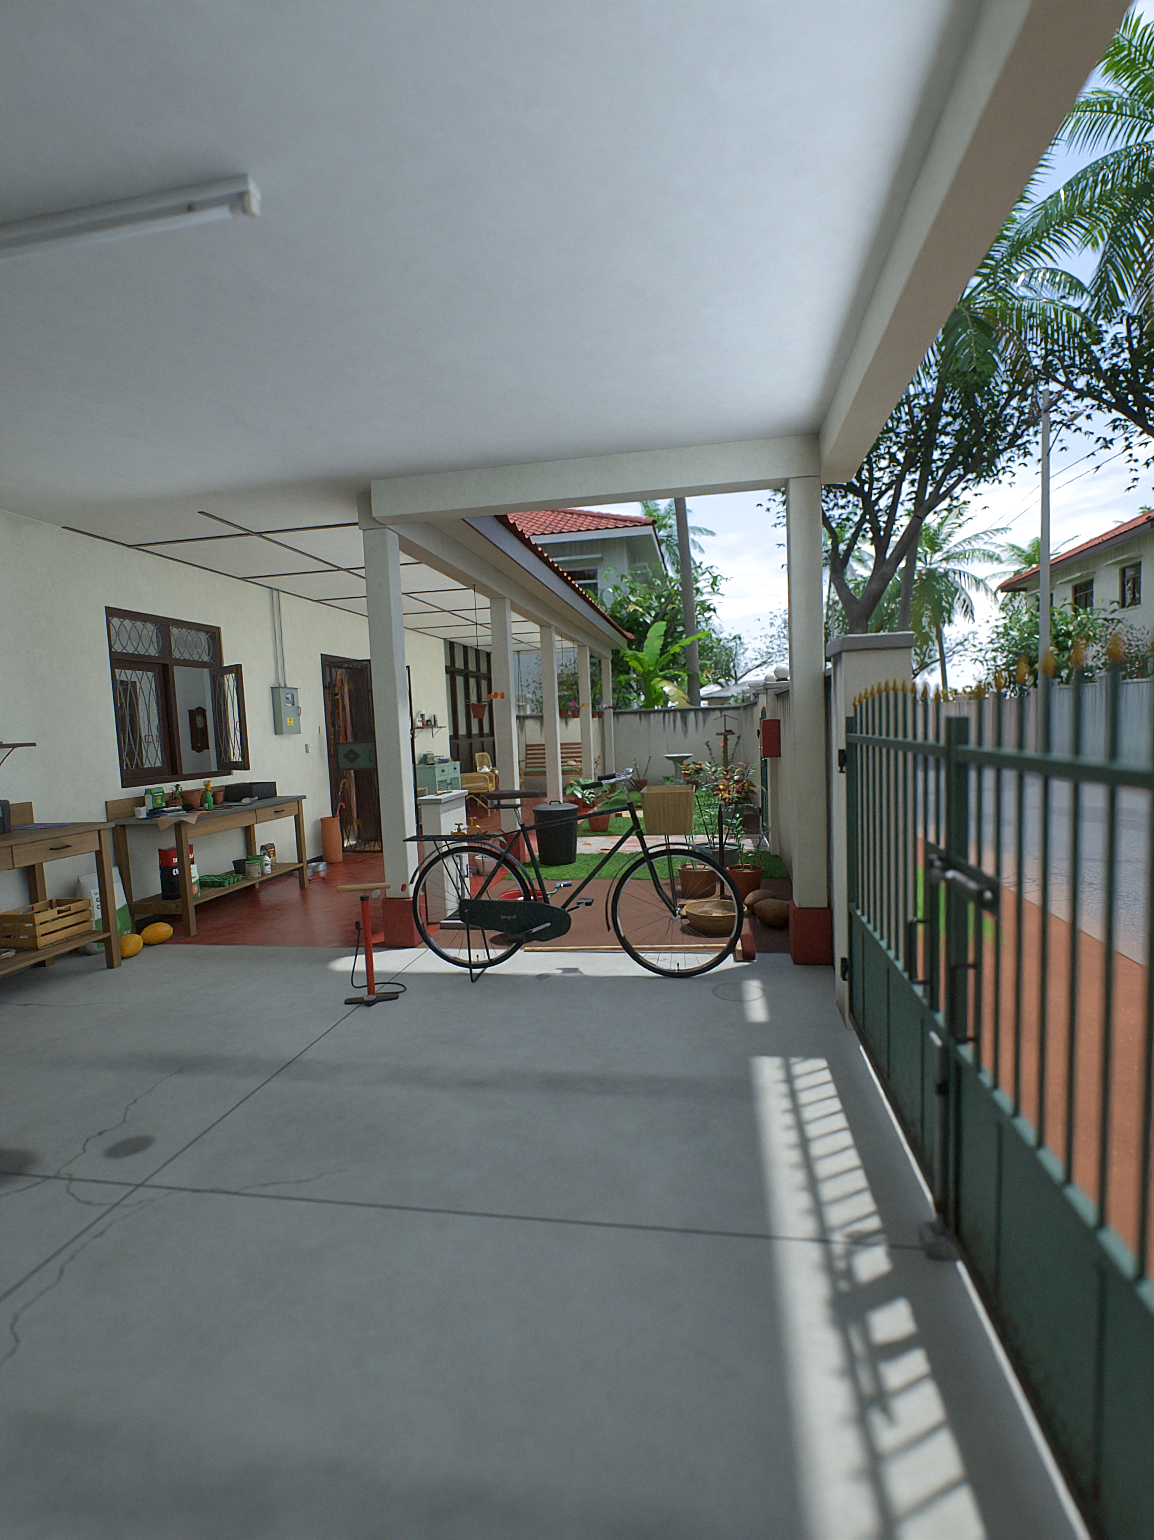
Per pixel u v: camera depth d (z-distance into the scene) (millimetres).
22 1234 1942
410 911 4380
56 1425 1387
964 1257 1610
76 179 1752
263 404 3012
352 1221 1951
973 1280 1553
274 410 3073
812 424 3466
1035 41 1273
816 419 3408
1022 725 1281
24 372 2655
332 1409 1404
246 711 6373
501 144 1711
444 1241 1861
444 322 2462
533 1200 2009
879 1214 1892
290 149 1696
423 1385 1449
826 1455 1276
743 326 2566
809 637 3676
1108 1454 1034
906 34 1465
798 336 2649
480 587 6145
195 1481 1272
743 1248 1792
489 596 6587
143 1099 2662
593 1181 2083
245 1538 1177
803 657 3689
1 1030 3361
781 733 6218
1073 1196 1117
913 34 1465
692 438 3582
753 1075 2661
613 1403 1394
